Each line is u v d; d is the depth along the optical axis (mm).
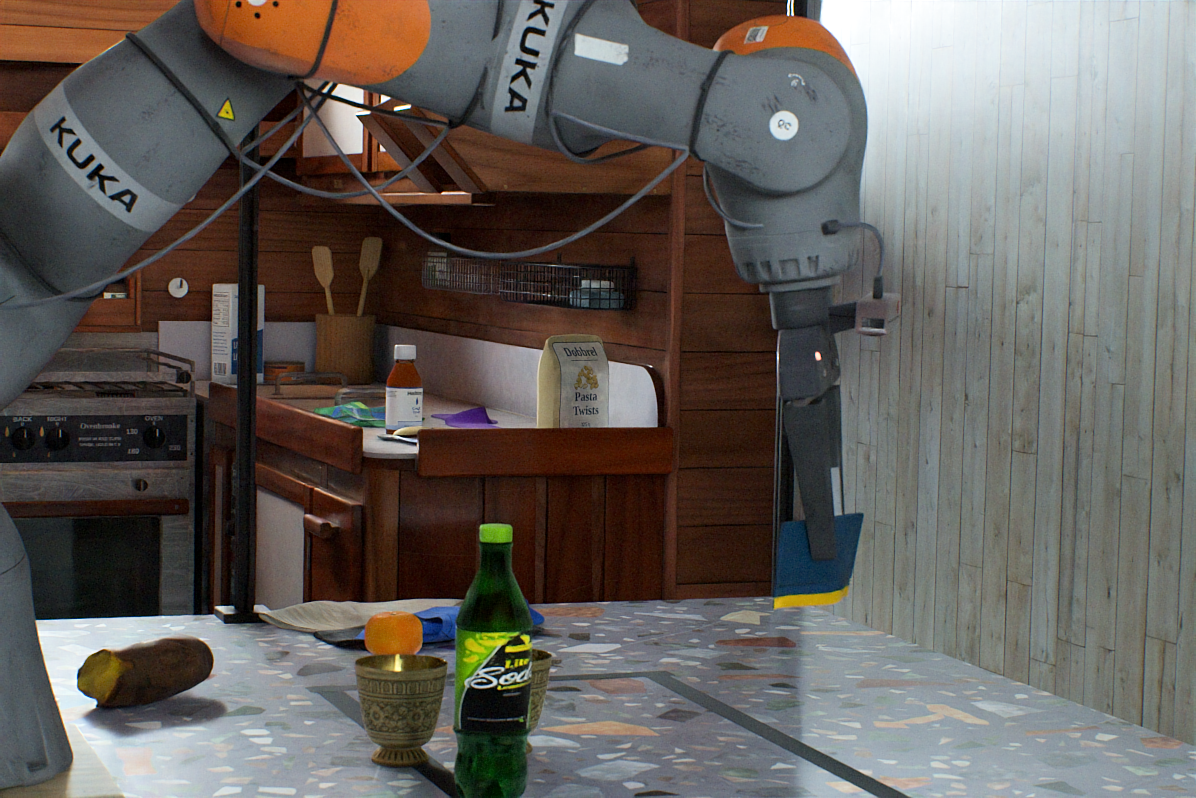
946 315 2741
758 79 1790
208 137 1911
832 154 1803
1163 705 2329
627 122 1819
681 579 3686
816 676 2596
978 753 2228
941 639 2755
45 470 4358
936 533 2765
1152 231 2345
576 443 3584
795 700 2460
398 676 2096
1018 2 2586
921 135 2797
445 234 4600
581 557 3627
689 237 3649
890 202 2872
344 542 3569
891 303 1854
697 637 2828
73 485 4367
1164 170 2325
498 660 1947
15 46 4663
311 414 3745
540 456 3565
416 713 2107
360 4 1796
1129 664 2385
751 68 1793
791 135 1790
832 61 1835
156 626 2820
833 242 1851
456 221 4626
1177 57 2303
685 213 3644
